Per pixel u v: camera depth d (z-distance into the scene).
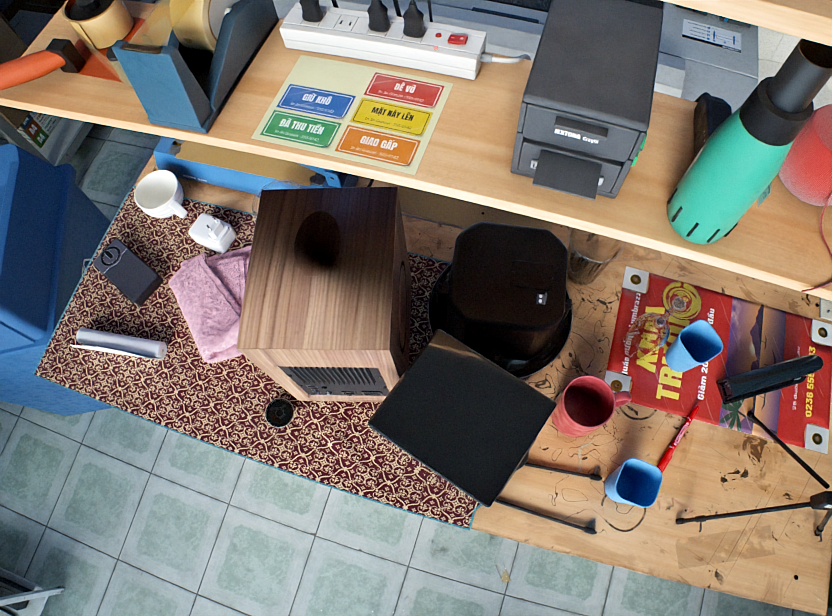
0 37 1.621
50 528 1.607
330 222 0.676
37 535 1.597
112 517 1.622
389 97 0.648
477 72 0.655
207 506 1.639
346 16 0.656
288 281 0.648
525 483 0.849
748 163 0.443
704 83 0.993
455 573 1.567
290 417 0.875
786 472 0.843
